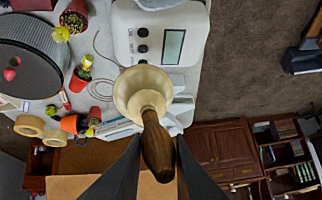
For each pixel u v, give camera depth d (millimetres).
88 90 617
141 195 786
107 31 437
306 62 1713
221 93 2117
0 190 2913
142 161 927
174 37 326
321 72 1946
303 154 2413
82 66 524
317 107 2720
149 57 361
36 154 2693
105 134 780
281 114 2742
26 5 308
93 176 807
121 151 959
